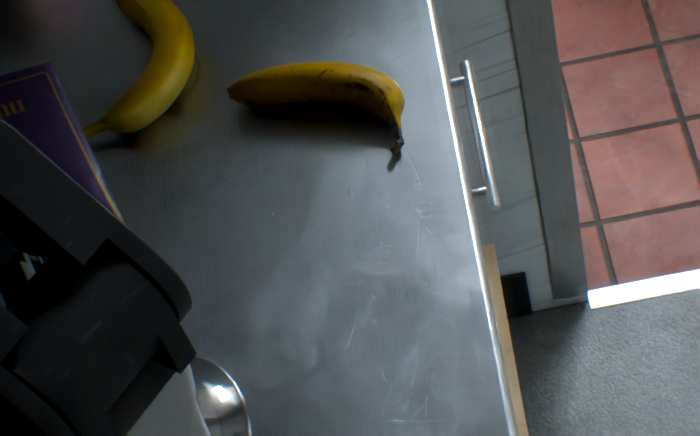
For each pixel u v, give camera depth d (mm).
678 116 2335
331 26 1311
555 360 2116
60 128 1093
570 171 1936
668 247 2193
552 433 2048
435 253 1145
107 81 1323
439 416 1060
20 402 618
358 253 1159
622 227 2230
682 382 2058
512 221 2006
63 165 1109
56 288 643
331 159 1221
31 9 1398
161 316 659
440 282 1128
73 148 1108
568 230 2031
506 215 1995
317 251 1167
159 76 1267
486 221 2000
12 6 1406
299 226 1185
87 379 634
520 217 2001
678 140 2307
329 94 1230
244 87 1248
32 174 641
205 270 1177
